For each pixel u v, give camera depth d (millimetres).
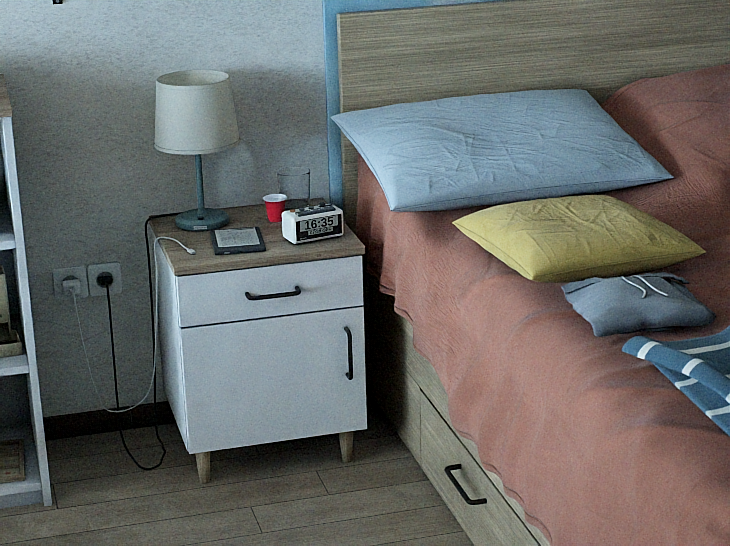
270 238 3540
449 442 3357
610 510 2476
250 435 3555
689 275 3052
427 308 3242
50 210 3677
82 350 3809
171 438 3842
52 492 3591
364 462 3691
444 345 3189
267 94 3724
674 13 3875
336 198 3833
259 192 3798
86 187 3682
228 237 3526
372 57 3707
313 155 3804
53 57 3564
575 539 2589
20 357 3457
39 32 3538
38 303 3742
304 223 3474
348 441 3668
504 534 3060
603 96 3897
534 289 3014
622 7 3833
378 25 3686
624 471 2439
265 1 3651
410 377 3610
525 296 2987
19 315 3701
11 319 3677
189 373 3467
